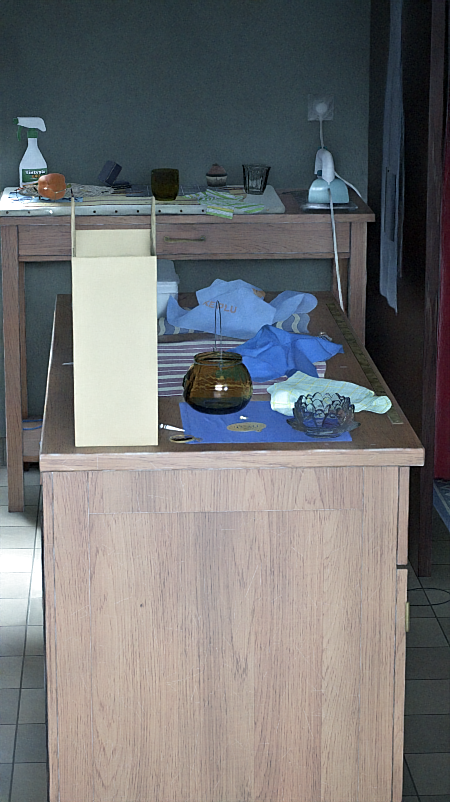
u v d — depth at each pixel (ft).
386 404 11.089
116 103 19.740
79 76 19.656
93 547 10.380
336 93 19.839
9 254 18.387
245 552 10.433
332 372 11.956
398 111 16.897
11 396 18.709
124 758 10.673
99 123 19.778
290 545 10.438
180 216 18.326
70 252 18.428
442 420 17.181
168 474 10.298
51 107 19.713
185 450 10.275
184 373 11.926
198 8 19.563
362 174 20.048
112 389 10.284
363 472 10.359
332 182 18.502
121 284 10.155
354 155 19.998
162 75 19.700
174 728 10.648
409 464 10.335
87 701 10.572
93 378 10.264
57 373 11.935
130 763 10.682
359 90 19.845
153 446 10.350
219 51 19.675
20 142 19.778
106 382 10.273
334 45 19.725
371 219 18.433
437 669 15.130
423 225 16.591
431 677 14.975
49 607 10.445
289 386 11.302
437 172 16.341
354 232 18.520
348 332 13.026
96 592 10.440
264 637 10.553
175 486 10.315
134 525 10.363
